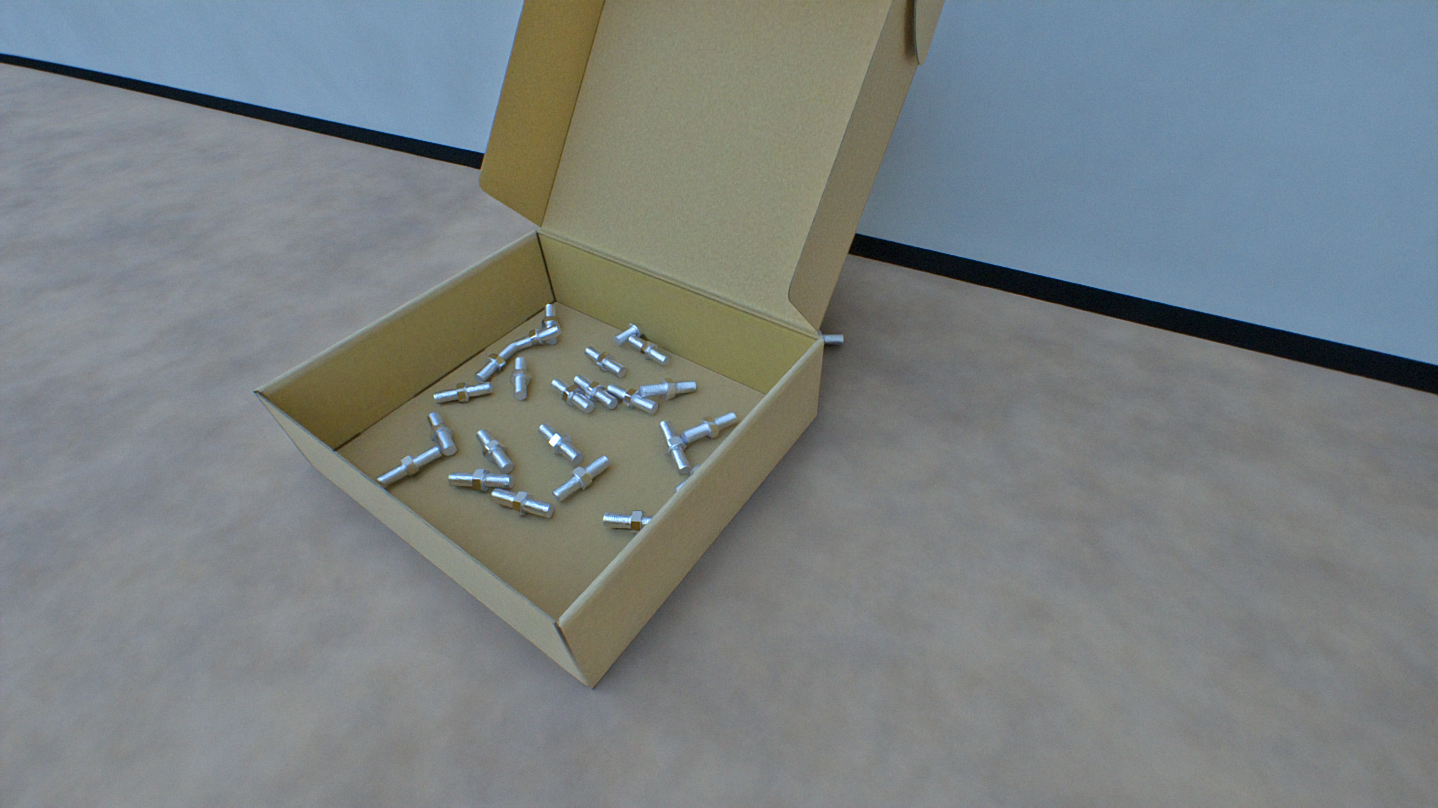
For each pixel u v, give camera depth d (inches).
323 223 35.98
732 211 22.29
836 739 15.42
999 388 24.29
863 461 21.85
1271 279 23.65
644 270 24.16
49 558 19.97
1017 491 20.71
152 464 22.77
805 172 20.94
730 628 17.60
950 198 27.55
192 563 19.66
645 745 15.46
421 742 15.66
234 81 47.48
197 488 21.88
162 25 47.15
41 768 15.47
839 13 20.22
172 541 20.29
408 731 15.86
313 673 17.01
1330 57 19.06
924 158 26.95
